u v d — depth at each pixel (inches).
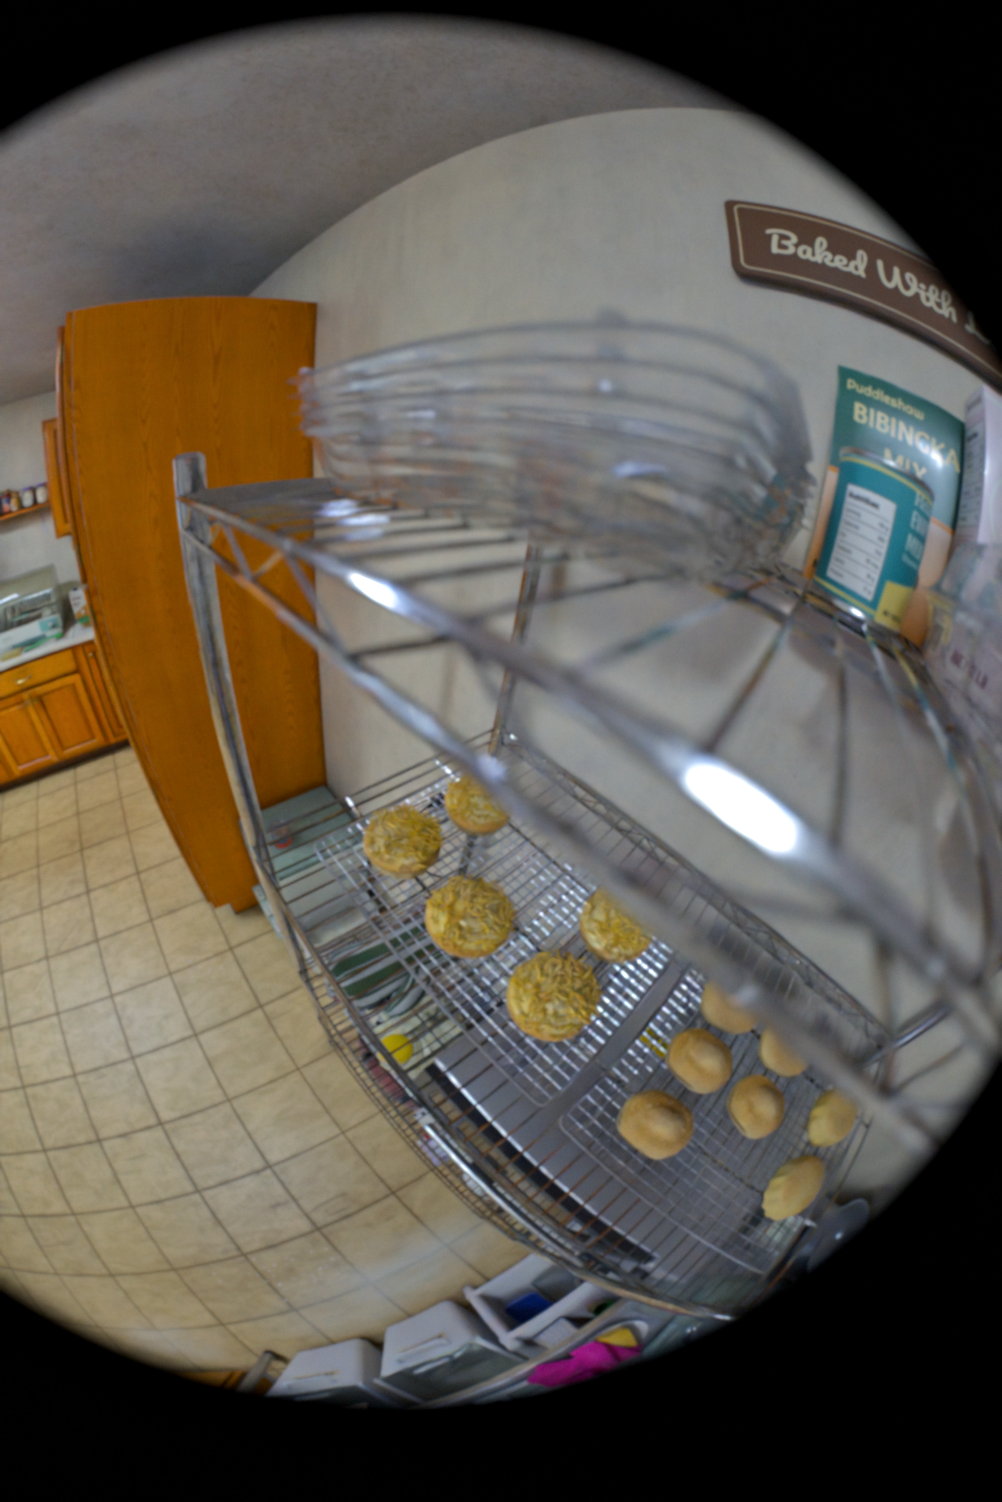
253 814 18.07
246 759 16.62
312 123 6.79
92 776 92.87
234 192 13.92
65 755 89.30
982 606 2.43
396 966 28.06
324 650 4.74
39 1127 26.49
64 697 83.29
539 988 11.84
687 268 8.20
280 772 58.21
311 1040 51.10
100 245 15.45
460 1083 14.00
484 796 19.07
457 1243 23.62
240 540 39.20
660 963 18.20
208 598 12.35
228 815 56.27
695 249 7.18
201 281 30.91
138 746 43.13
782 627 3.66
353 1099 43.68
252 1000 55.51
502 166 9.75
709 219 5.40
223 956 61.28
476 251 15.38
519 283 14.95
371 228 19.54
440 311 19.86
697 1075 8.48
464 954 13.66
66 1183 20.04
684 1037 9.91
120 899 66.83
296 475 38.83
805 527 10.35
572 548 20.41
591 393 15.67
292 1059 48.17
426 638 3.29
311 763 60.92
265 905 61.71
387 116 6.49
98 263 18.56
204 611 12.50
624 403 14.63
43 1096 31.56
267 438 34.97
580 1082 13.44
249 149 8.62
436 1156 17.53
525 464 20.67
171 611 38.55
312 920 57.71
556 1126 11.75
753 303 7.06
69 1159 24.14
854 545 5.22
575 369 15.63
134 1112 35.44
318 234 23.67
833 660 10.92
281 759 57.15
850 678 10.37
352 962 28.25
